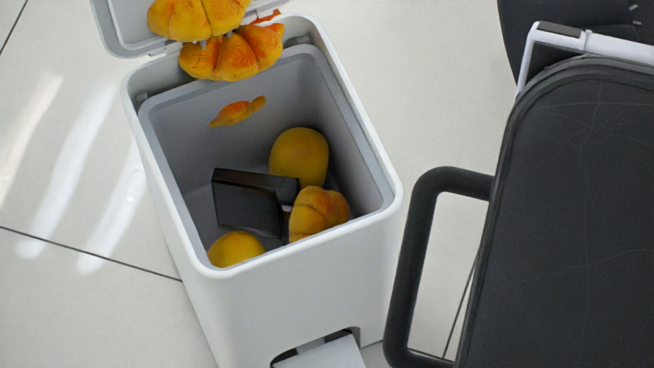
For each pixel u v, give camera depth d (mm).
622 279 833
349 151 1701
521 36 1729
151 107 1640
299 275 1593
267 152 1811
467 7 2024
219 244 1704
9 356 1825
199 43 1638
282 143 1755
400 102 1964
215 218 1802
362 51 1998
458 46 1998
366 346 1821
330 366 1780
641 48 857
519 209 836
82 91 1981
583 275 837
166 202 1570
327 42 1647
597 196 824
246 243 1700
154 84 1671
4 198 1917
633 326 839
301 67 1701
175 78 1677
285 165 1747
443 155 1929
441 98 1965
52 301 1855
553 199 829
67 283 1865
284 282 1593
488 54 1992
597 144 817
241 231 1718
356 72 1985
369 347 1820
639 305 835
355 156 1682
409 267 913
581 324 845
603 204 824
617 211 823
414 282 917
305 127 1776
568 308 844
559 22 1730
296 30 1686
